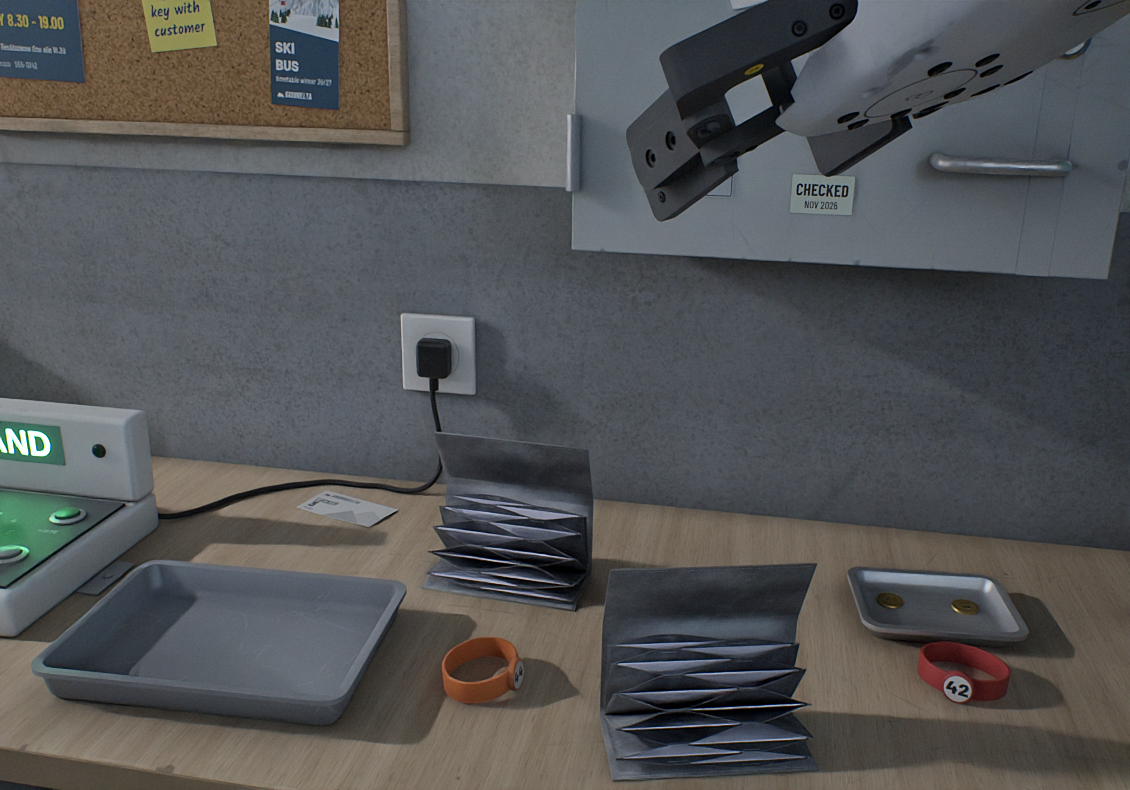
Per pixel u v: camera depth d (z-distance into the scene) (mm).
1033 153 801
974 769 726
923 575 959
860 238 845
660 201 330
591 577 979
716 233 866
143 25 1067
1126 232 966
